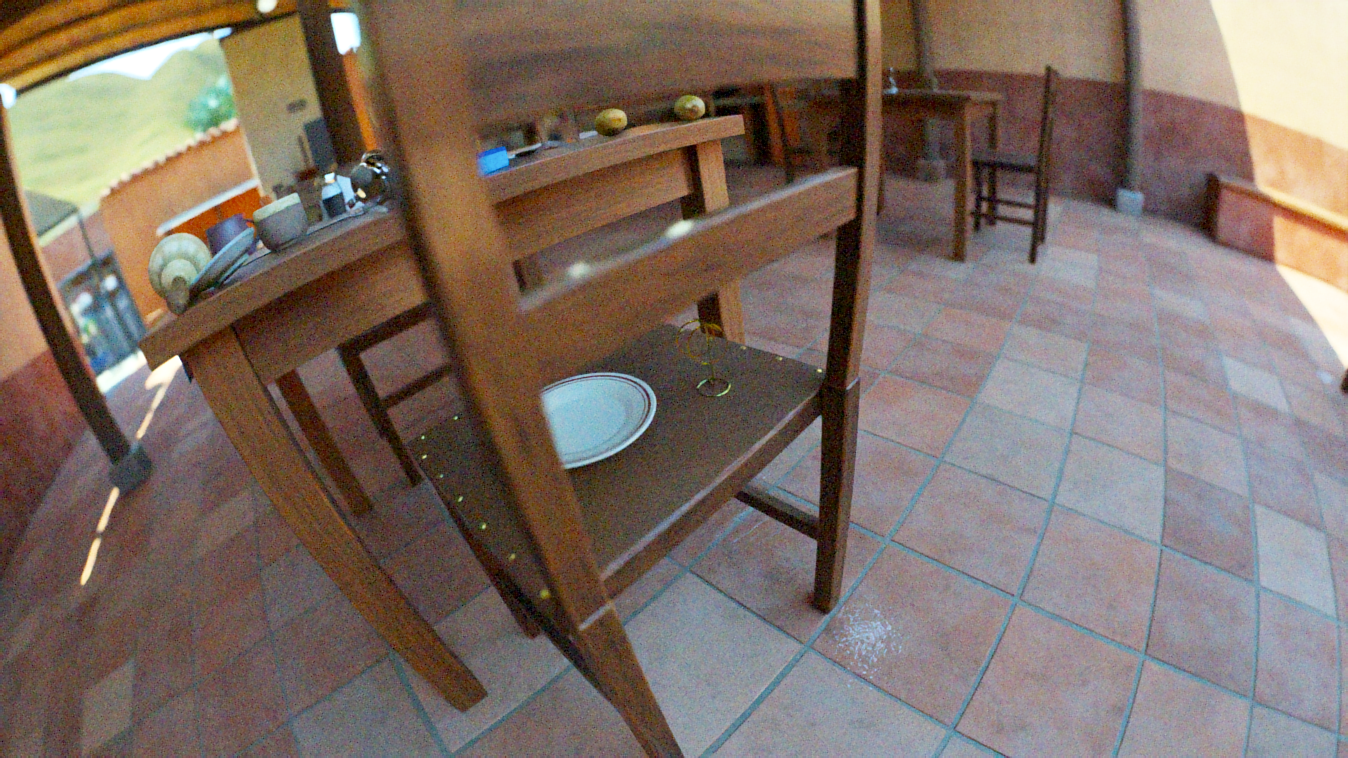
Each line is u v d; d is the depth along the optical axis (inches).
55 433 87.53
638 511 17.99
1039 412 42.19
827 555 27.84
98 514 58.02
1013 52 99.60
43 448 77.90
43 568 44.41
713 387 24.09
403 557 42.21
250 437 16.44
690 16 8.71
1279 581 16.80
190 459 68.68
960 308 63.36
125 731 23.06
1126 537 27.53
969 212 73.00
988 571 29.96
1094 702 19.18
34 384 80.85
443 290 7.48
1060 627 24.32
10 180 31.97
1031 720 20.19
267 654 32.93
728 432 20.95
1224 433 30.72
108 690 26.52
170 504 56.63
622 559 16.29
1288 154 46.86
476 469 21.86
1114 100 84.30
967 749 20.37
